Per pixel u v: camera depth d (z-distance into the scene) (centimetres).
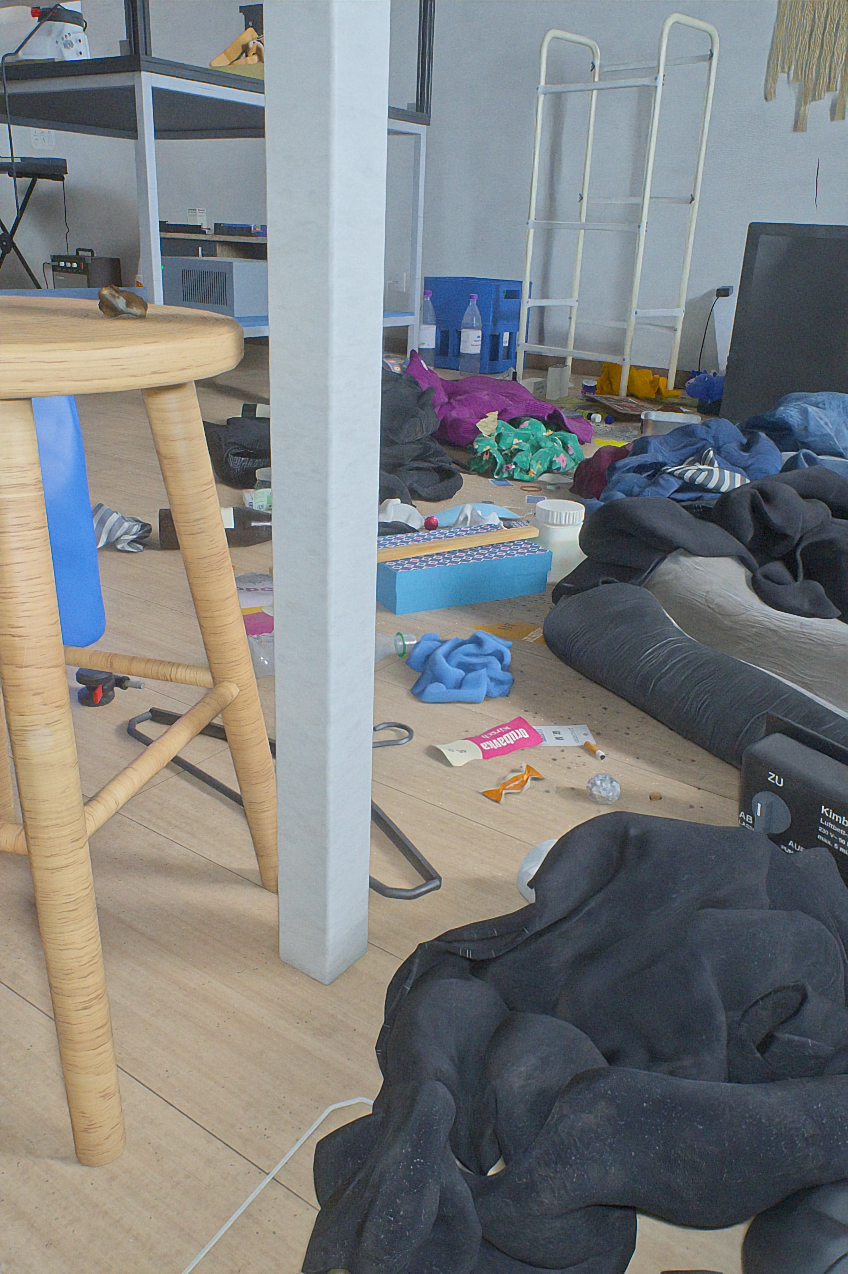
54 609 50.1
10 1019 66.7
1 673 50.0
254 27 445.3
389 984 69.0
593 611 113.3
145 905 78.4
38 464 48.8
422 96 345.4
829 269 238.5
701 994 56.6
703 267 363.4
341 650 61.9
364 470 59.2
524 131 387.5
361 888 71.1
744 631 113.7
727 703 99.2
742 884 66.7
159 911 77.8
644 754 105.0
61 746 51.0
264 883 80.8
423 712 112.1
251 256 464.8
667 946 58.0
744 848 65.6
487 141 397.5
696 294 367.6
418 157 353.0
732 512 128.7
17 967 71.4
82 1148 56.1
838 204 332.4
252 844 86.8
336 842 66.9
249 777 75.2
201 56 467.2
